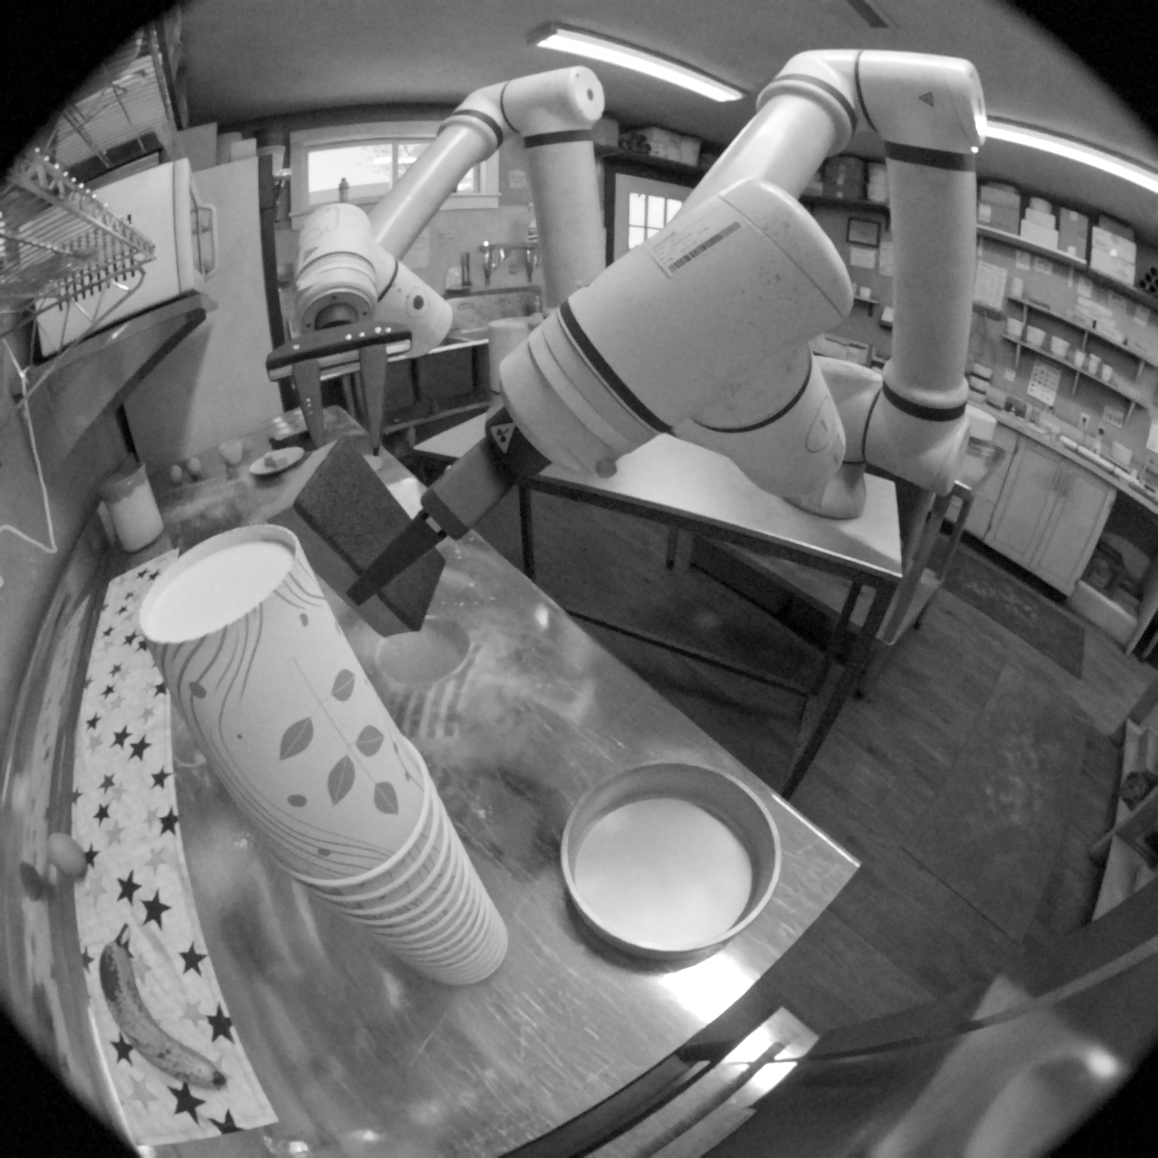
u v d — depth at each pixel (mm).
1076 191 1054
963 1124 59
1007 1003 107
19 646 356
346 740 130
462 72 1381
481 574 684
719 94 1587
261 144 1265
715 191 367
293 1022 226
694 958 301
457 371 2387
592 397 247
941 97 250
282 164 1514
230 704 99
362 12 660
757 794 420
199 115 920
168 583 112
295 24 587
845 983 872
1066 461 1792
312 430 378
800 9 674
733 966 293
